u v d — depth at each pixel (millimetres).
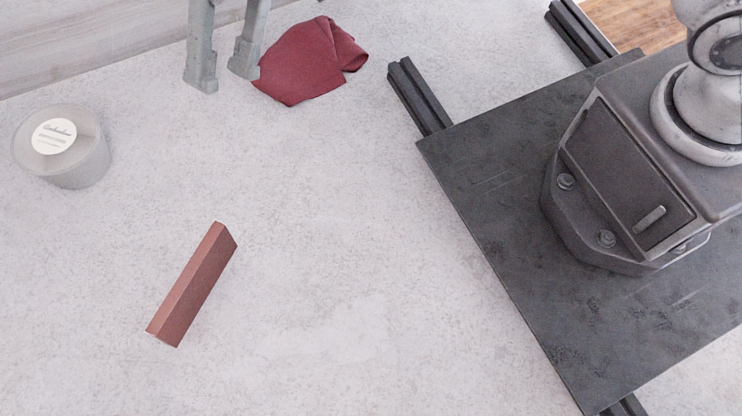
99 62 887
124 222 780
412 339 727
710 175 554
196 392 685
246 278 753
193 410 676
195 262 674
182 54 917
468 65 936
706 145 540
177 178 815
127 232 774
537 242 746
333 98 892
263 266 761
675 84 563
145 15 854
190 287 672
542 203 761
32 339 704
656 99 571
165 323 645
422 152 800
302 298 744
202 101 878
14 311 718
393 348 720
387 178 832
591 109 635
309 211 801
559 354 680
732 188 548
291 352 712
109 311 724
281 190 814
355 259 772
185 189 808
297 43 905
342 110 883
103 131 845
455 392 700
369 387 697
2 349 697
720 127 522
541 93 858
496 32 972
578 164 704
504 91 915
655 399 707
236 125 861
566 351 683
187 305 685
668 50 625
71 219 779
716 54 455
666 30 2008
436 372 709
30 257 751
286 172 828
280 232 785
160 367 696
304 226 791
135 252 761
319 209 804
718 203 540
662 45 1975
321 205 807
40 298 727
